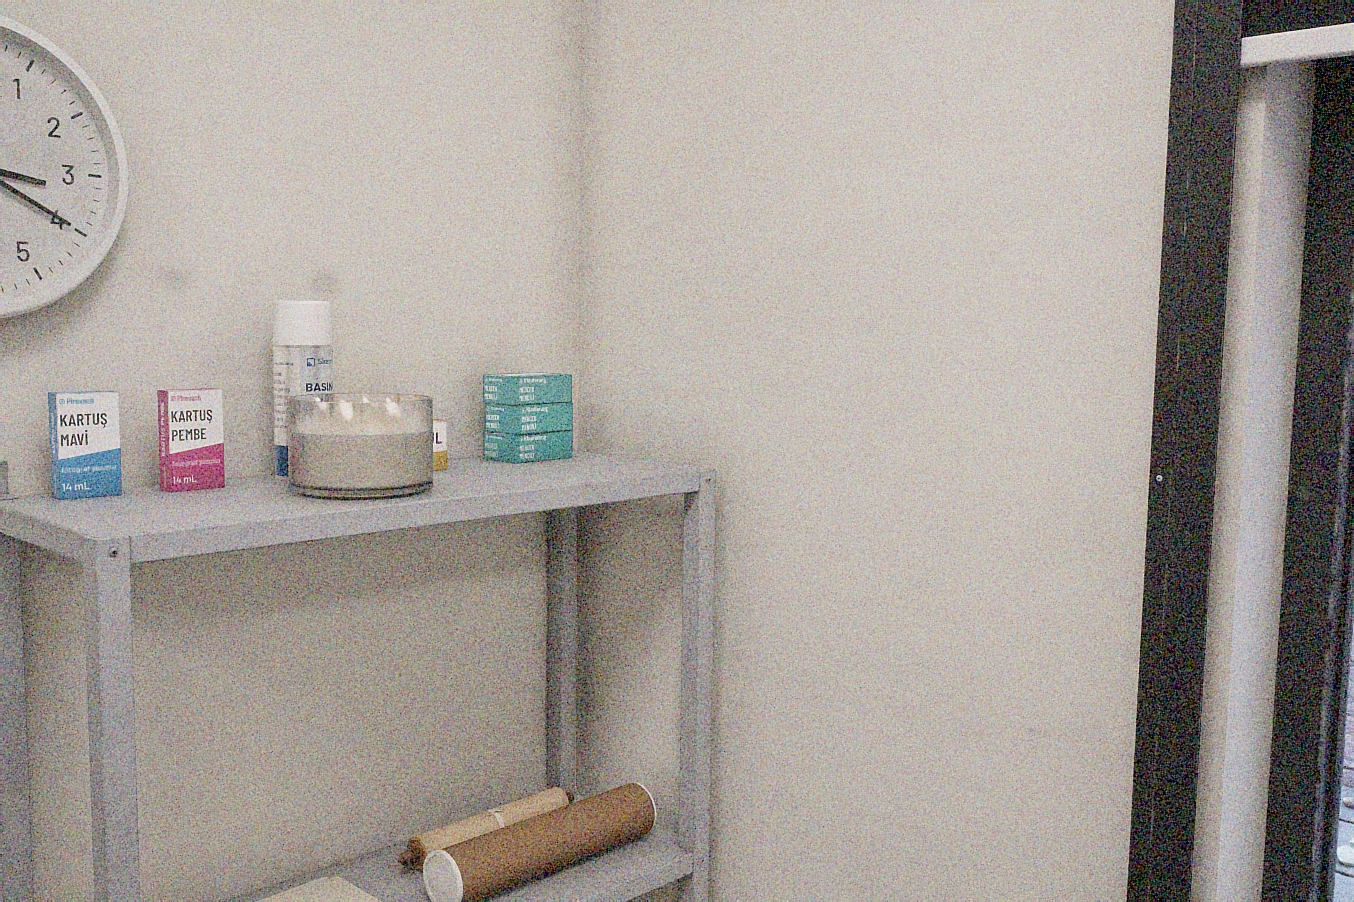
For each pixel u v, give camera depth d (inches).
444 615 67.48
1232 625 47.83
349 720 63.80
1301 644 50.84
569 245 71.58
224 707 58.89
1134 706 50.74
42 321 51.76
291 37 58.52
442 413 66.31
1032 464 53.19
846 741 61.00
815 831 62.71
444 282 65.72
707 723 65.30
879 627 59.21
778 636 63.58
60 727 53.62
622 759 72.33
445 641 67.67
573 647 72.54
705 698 65.03
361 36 61.10
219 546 45.49
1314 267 49.60
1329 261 49.21
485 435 66.22
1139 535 50.14
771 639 63.91
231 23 56.42
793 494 62.31
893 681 58.85
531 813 67.21
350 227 61.53
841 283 59.47
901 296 57.20
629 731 71.77
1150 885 49.26
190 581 57.20
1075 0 50.57
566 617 71.96
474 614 68.91
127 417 54.56
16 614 50.71
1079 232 51.08
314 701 62.27
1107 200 50.18
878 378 58.35
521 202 68.89
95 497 51.15
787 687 63.38
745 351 63.89
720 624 66.31
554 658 72.29
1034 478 53.17
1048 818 53.73
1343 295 48.94
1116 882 51.76
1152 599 48.47
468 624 68.68
